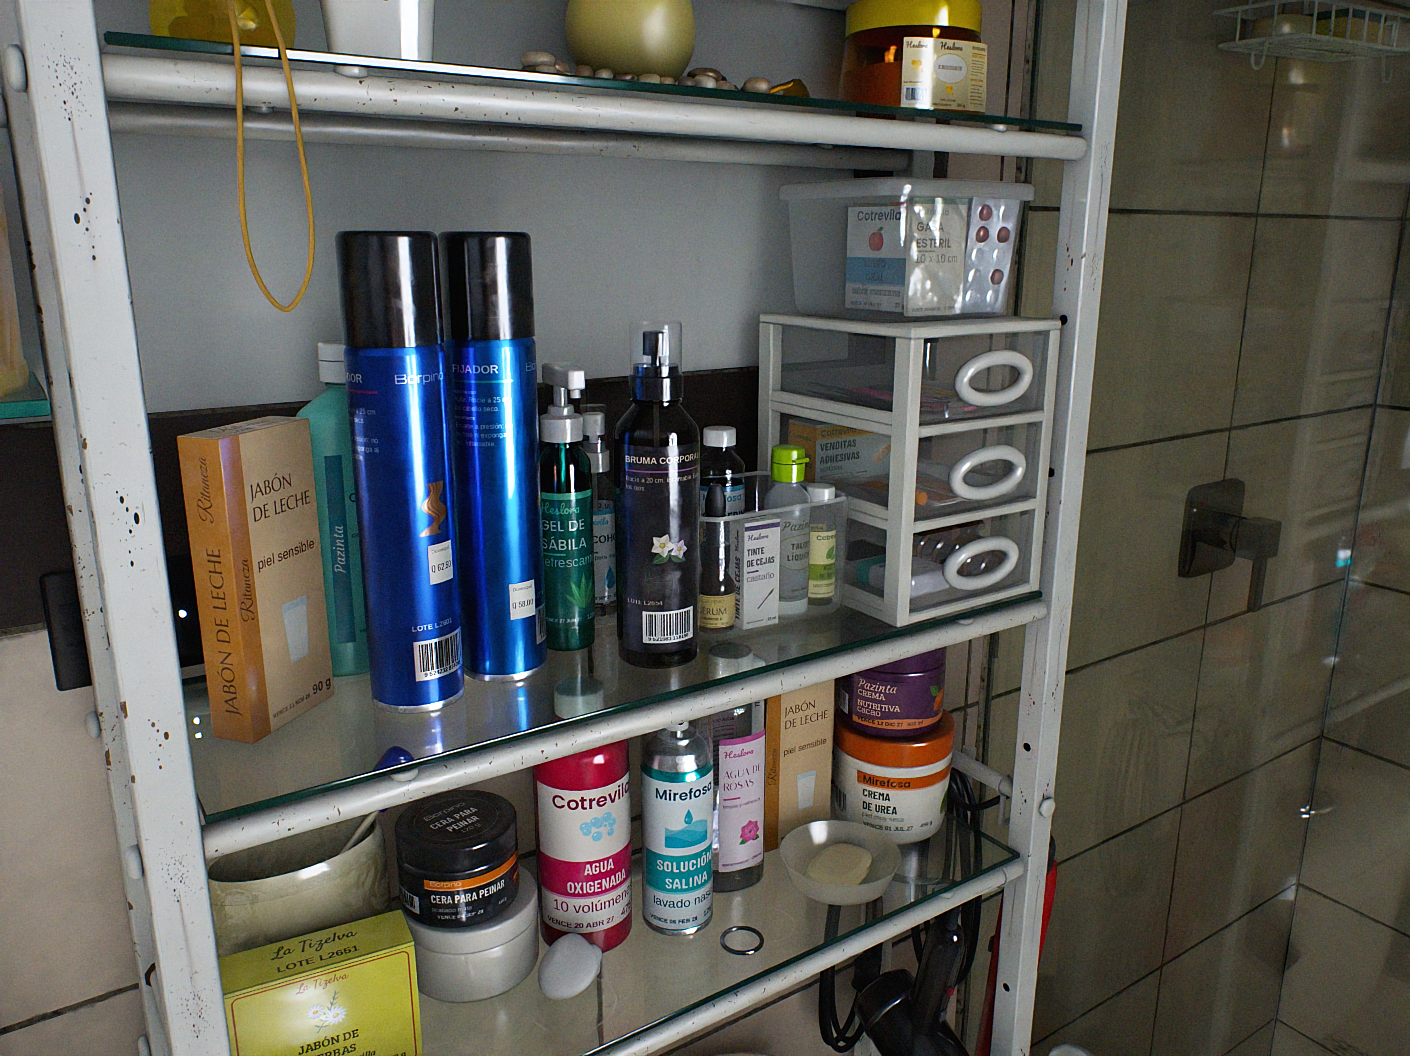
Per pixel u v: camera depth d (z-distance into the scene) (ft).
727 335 2.838
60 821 2.141
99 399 1.416
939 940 2.937
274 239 2.165
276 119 1.990
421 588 1.934
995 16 3.095
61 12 1.305
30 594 2.028
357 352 1.830
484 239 1.915
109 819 2.192
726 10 2.632
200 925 1.640
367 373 1.830
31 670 2.055
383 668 1.972
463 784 1.873
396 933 2.107
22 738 2.071
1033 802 2.833
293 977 1.985
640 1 1.938
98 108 1.347
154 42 1.387
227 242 2.117
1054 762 2.838
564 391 2.191
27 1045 2.195
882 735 2.841
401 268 1.795
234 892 2.079
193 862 1.614
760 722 2.769
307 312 2.230
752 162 2.613
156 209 2.037
